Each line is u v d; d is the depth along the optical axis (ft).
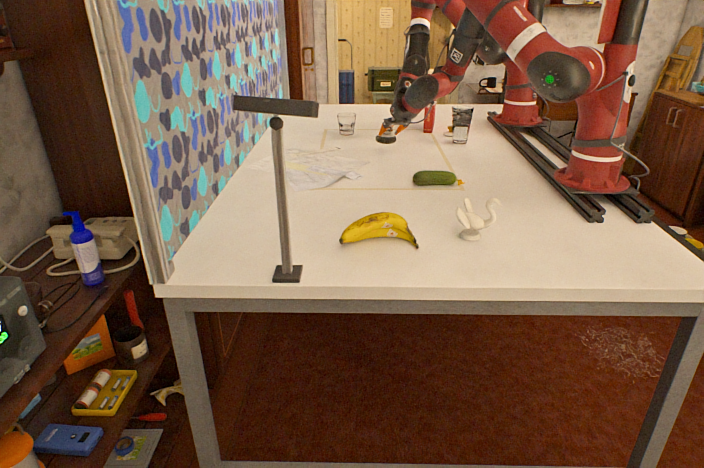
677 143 10.682
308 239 3.994
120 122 2.867
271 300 3.459
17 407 2.803
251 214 4.456
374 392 6.161
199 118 4.322
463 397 6.078
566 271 3.514
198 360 3.821
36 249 4.545
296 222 4.294
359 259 3.688
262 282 3.398
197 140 4.273
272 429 5.643
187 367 3.762
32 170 4.684
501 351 6.857
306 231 4.130
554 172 4.922
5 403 2.825
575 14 12.386
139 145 2.991
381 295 3.379
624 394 6.110
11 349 2.885
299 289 3.372
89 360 4.640
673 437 5.515
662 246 3.854
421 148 6.346
